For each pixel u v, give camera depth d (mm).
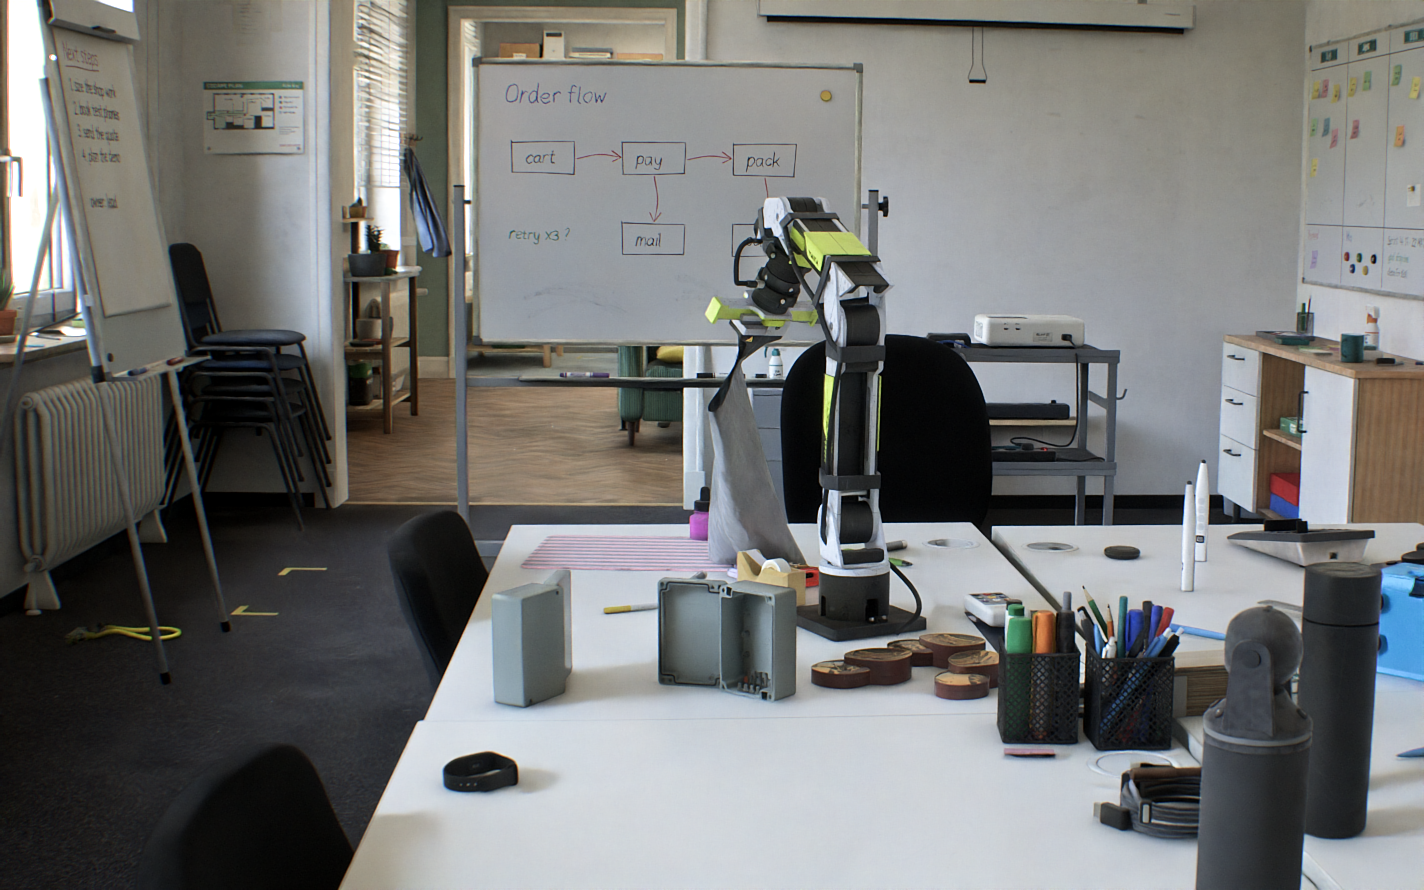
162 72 6867
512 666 1956
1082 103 7527
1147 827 1583
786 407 3624
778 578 2482
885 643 2292
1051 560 2892
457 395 4886
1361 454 5846
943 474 3715
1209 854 1269
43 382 5665
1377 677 2178
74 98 4494
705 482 7573
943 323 7587
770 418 6833
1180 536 3120
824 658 2210
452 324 12849
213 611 5482
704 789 1695
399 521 7129
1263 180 7645
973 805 1665
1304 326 7358
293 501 6845
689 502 7551
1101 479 7741
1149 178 7595
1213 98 7579
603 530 3040
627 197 4882
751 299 2575
